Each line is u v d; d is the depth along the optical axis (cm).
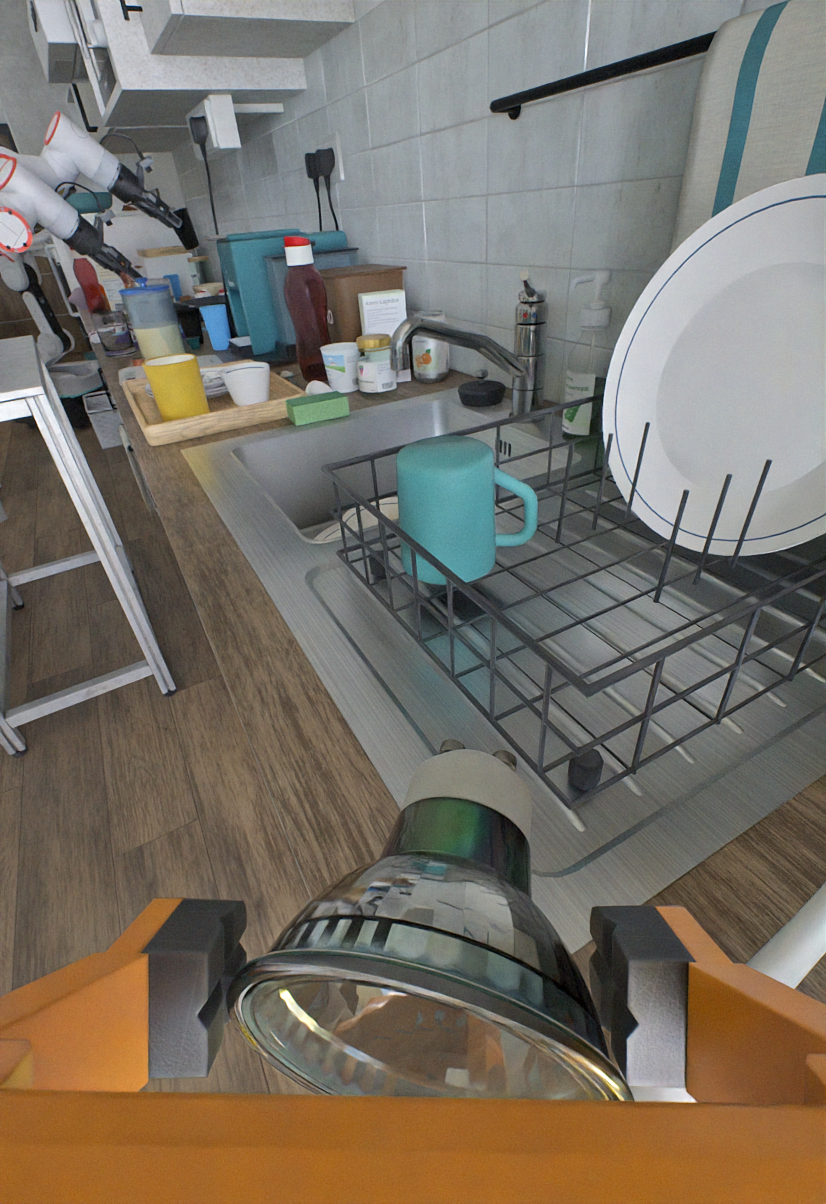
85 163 135.5
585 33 64.0
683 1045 7.7
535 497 44.3
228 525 61.0
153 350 134.6
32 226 126.0
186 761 150.8
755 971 7.5
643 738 28.1
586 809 30.6
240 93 123.8
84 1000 7.0
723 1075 7.2
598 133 66.7
